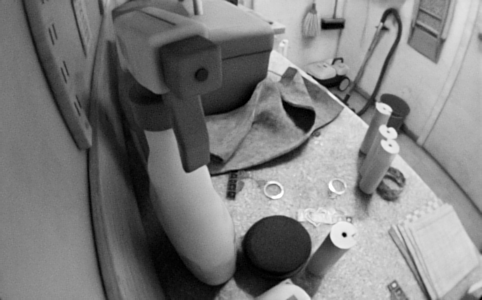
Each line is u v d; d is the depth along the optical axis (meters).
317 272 0.253
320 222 0.310
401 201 0.328
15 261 0.054
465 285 0.203
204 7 0.454
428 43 1.310
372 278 0.248
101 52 0.374
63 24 0.191
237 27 0.360
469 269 0.214
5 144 0.072
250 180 0.366
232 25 0.363
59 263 0.087
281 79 0.533
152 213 0.322
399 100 1.714
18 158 0.081
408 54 1.527
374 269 0.257
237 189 0.351
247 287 0.253
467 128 1.199
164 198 0.166
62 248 0.097
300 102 0.468
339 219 0.311
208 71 0.075
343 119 0.468
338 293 0.240
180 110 0.097
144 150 0.268
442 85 1.326
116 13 0.188
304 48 2.090
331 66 2.103
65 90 0.148
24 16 0.098
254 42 0.372
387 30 1.620
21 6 0.092
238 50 0.371
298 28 1.920
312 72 2.034
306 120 0.444
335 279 0.254
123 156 0.352
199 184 0.166
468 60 1.048
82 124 0.175
